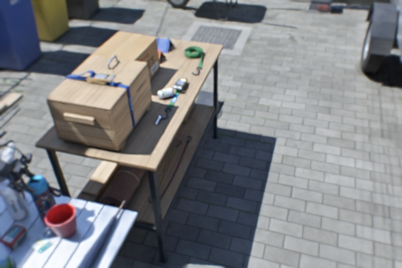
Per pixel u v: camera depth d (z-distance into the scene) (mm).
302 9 4929
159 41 2506
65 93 1687
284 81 3647
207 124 2696
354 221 2408
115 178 2131
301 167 2769
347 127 3110
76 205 1615
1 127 3159
